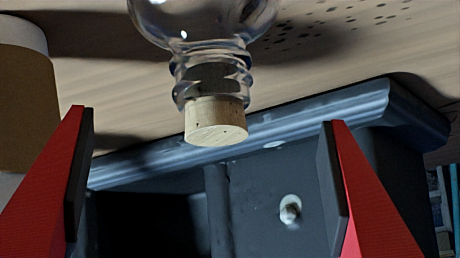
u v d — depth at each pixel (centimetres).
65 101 44.2
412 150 50.5
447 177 401.1
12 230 14.4
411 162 49.8
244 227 48.6
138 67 40.6
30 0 33.3
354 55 41.1
